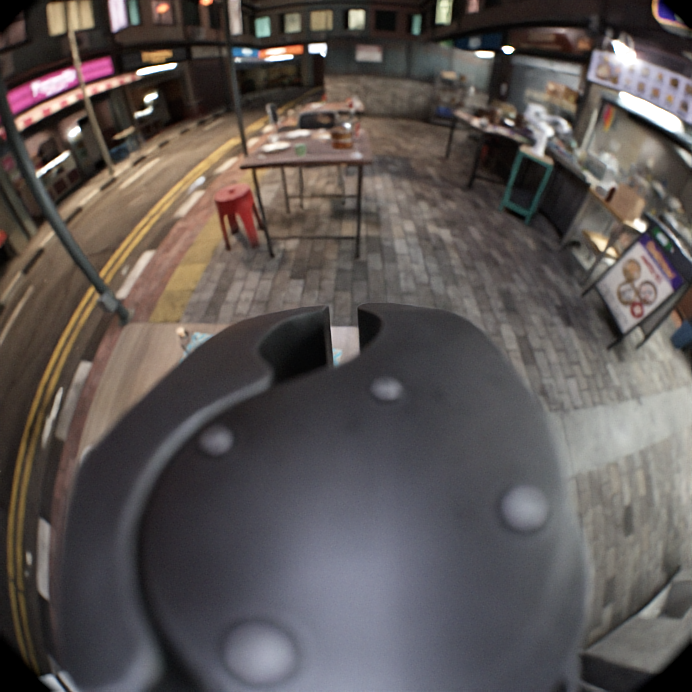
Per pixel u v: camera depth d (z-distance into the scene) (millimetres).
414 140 3907
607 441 1061
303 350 84
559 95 2447
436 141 3987
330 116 1939
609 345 1421
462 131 4913
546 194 2288
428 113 4933
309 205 2340
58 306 1679
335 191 2508
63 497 811
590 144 2637
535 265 1929
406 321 63
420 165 3077
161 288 1739
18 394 1117
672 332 1554
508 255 1979
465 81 3868
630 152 2472
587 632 403
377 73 4251
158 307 1626
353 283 1731
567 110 2583
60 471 898
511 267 1889
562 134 2876
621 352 1425
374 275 1776
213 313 1592
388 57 3876
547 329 1540
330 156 1255
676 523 569
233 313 1591
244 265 1844
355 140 1463
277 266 1832
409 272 1804
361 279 1754
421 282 1747
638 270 1169
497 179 3054
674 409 1079
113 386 498
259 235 2060
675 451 888
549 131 1590
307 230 2083
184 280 1779
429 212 2301
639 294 1169
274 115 2644
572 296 1739
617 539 703
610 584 547
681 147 1094
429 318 66
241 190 1661
